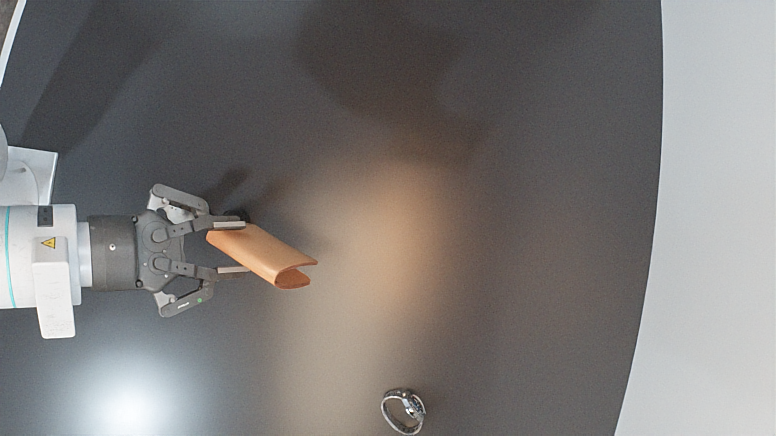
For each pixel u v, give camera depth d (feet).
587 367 2.669
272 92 2.726
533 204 2.708
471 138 2.721
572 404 2.659
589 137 2.727
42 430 2.622
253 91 2.726
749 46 1.833
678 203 2.462
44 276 1.187
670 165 2.597
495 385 2.663
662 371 2.312
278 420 2.647
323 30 2.744
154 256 1.569
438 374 2.665
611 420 2.655
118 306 2.668
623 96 2.739
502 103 2.731
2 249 1.169
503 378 2.665
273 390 2.655
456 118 2.726
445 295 2.684
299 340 2.669
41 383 2.638
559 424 2.654
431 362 2.668
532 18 2.756
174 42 2.738
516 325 2.679
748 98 1.856
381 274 2.687
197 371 2.656
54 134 2.710
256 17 2.746
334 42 2.741
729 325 1.822
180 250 1.626
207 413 2.645
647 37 2.759
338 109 2.724
